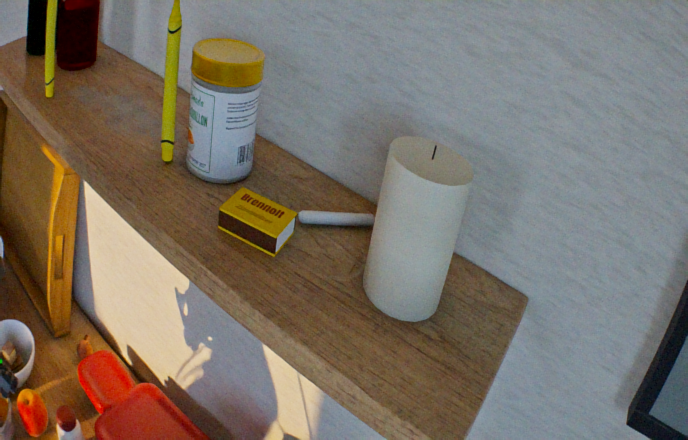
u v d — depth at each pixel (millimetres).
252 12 566
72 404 835
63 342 939
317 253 450
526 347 487
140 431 759
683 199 367
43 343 914
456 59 454
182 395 872
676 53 341
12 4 974
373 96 511
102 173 464
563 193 431
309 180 545
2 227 1109
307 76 547
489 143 458
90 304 1008
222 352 762
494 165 461
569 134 415
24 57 646
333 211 509
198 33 621
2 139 1067
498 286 473
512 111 439
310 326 379
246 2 567
